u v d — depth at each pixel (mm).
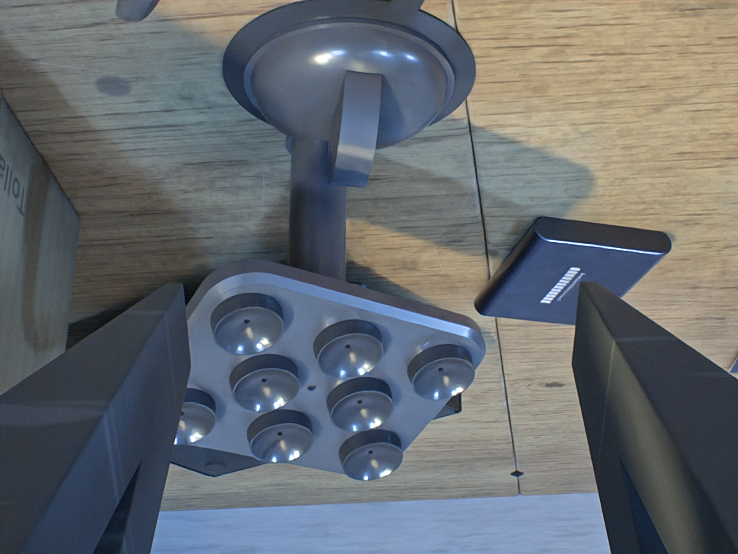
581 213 507
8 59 412
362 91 391
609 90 432
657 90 432
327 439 403
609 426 118
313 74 394
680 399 105
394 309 371
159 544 872
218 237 521
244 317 355
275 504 858
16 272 432
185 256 536
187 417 379
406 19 393
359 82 392
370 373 385
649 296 576
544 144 461
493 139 458
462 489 833
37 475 94
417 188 488
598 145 462
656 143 462
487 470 798
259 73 405
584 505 853
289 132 421
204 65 416
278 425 388
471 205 500
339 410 389
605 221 513
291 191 419
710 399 105
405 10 390
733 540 87
